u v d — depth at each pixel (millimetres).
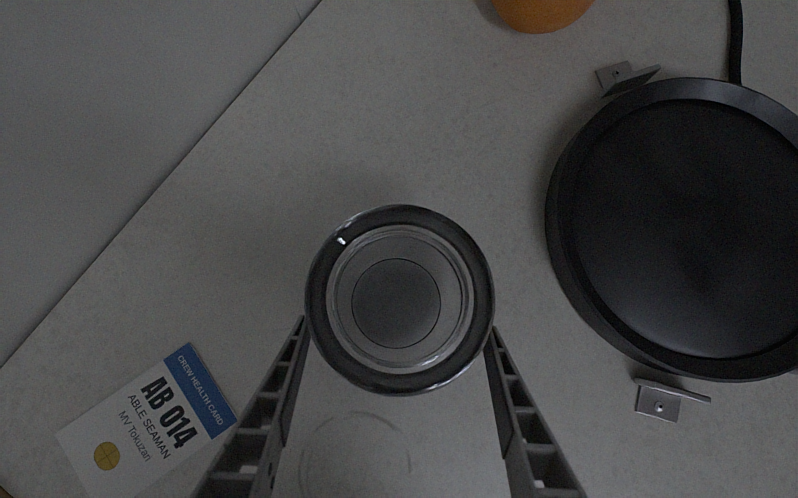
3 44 151
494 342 178
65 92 182
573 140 260
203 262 258
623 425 248
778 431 249
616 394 251
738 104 267
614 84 267
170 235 260
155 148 248
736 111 270
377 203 267
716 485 243
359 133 275
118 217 257
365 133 275
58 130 189
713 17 298
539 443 147
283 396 146
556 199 249
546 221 263
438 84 283
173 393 243
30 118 176
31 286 232
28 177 191
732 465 245
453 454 242
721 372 234
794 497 243
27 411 240
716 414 250
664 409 248
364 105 279
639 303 244
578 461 243
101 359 246
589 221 252
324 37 287
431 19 291
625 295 245
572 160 253
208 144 271
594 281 247
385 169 271
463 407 247
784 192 259
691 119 266
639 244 251
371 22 290
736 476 244
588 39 292
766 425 250
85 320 250
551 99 283
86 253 253
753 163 262
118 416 240
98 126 206
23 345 246
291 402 153
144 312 251
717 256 251
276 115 276
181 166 268
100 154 217
